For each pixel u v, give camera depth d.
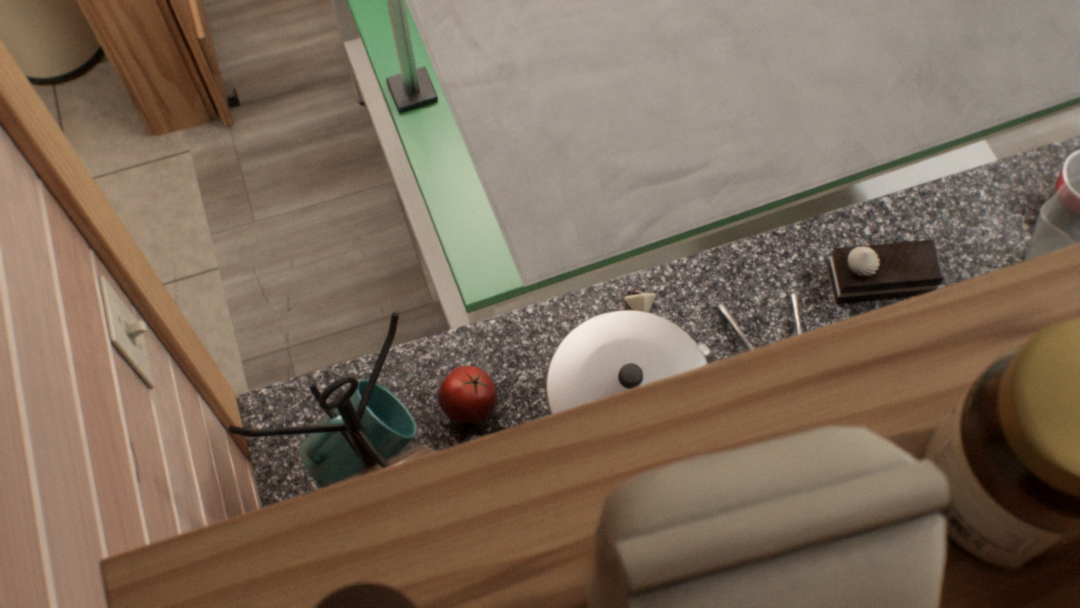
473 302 1.556
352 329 2.372
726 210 1.612
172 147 2.562
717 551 0.331
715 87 1.700
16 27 2.455
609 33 1.743
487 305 1.576
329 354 2.349
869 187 2.241
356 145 2.561
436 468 0.519
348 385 1.339
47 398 0.808
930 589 0.351
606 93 1.697
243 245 2.456
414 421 1.219
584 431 0.526
